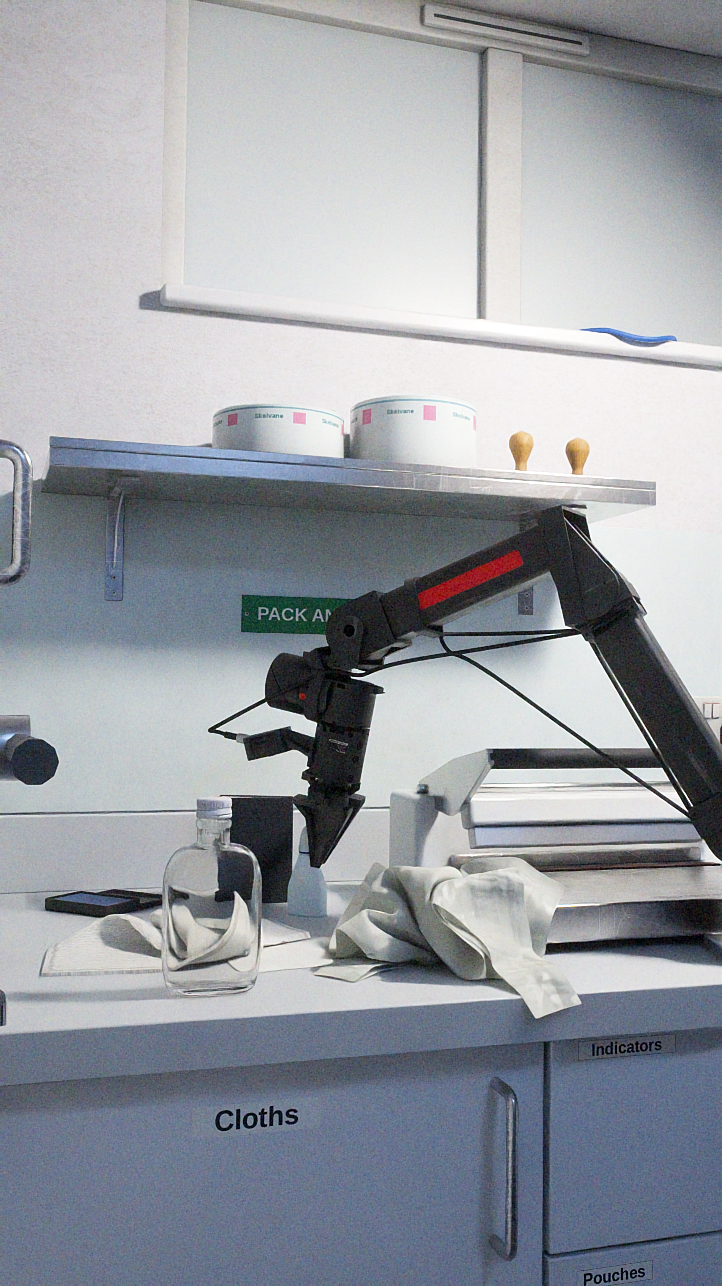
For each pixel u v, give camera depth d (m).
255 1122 0.921
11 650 1.431
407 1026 0.920
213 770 1.499
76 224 1.476
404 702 1.578
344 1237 0.939
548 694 1.641
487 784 1.403
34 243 1.460
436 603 1.210
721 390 1.746
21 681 1.433
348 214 1.785
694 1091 1.037
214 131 1.728
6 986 0.959
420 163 1.823
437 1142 0.965
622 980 1.007
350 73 1.795
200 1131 0.908
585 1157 1.004
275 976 1.005
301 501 1.490
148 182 1.505
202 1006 0.906
